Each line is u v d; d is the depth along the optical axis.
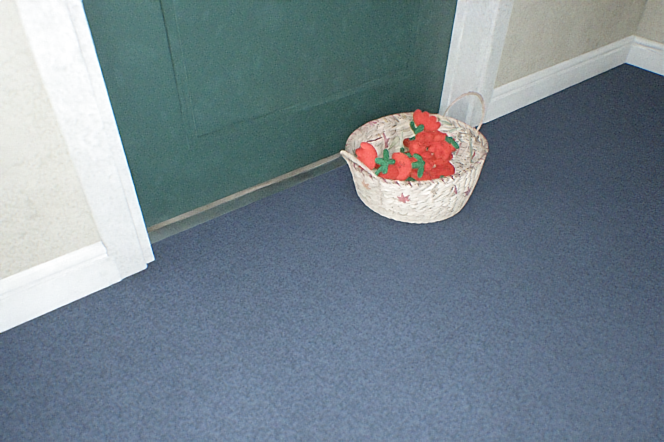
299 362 0.838
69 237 0.876
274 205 1.163
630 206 1.187
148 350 0.851
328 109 1.223
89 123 0.780
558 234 1.104
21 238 0.824
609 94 1.651
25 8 0.653
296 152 1.232
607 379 0.825
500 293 0.966
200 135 1.040
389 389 0.803
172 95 0.957
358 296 0.953
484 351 0.863
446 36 1.347
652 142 1.418
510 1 1.260
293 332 0.886
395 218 1.115
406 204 1.072
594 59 1.706
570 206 1.182
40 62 0.695
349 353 0.854
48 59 0.699
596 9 1.567
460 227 1.115
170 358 0.840
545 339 0.885
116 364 0.829
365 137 1.225
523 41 1.413
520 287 0.979
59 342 0.860
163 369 0.823
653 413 0.780
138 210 0.933
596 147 1.391
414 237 1.086
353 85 1.232
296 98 1.144
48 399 0.778
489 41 1.303
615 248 1.072
